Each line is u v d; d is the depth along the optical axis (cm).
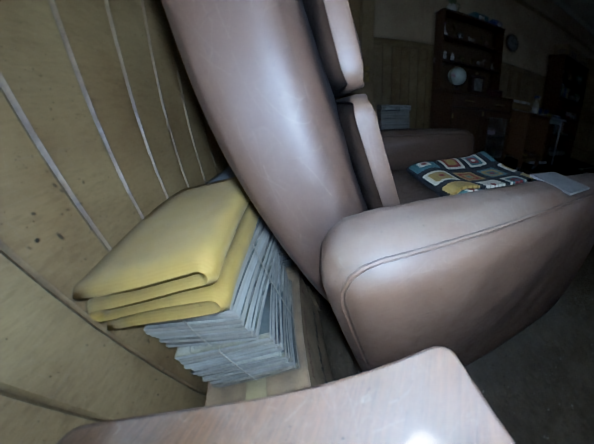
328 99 22.5
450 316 27.0
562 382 48.7
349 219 23.7
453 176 65.0
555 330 66.8
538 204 30.5
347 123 29.7
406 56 183.4
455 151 98.5
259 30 12.2
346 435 9.9
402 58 182.9
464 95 186.9
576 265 51.6
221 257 18.8
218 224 21.4
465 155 102.4
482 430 10.6
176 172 33.2
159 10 19.9
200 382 24.6
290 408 10.7
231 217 24.6
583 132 327.9
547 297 53.0
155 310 13.8
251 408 9.8
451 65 205.3
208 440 6.8
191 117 38.8
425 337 27.2
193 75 12.0
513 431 38.2
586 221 39.0
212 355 21.6
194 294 15.9
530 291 42.4
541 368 54.3
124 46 15.0
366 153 27.3
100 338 10.4
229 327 21.6
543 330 67.4
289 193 20.6
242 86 13.8
